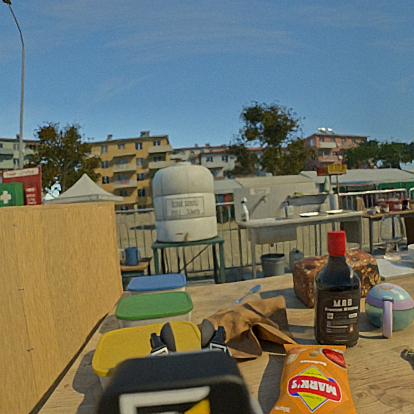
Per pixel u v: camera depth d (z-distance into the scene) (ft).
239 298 2.317
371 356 1.125
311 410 0.753
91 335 2.746
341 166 9.512
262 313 1.673
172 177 7.674
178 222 7.642
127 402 0.207
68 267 2.654
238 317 1.555
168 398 0.212
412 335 1.241
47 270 2.477
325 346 1.169
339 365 0.958
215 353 0.283
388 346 1.180
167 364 0.259
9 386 2.095
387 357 1.097
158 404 0.210
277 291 2.386
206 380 0.220
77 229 2.774
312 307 1.883
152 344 0.761
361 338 1.302
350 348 1.227
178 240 7.645
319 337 1.301
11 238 2.236
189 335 1.265
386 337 1.263
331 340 1.242
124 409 0.205
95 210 2.954
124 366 0.257
